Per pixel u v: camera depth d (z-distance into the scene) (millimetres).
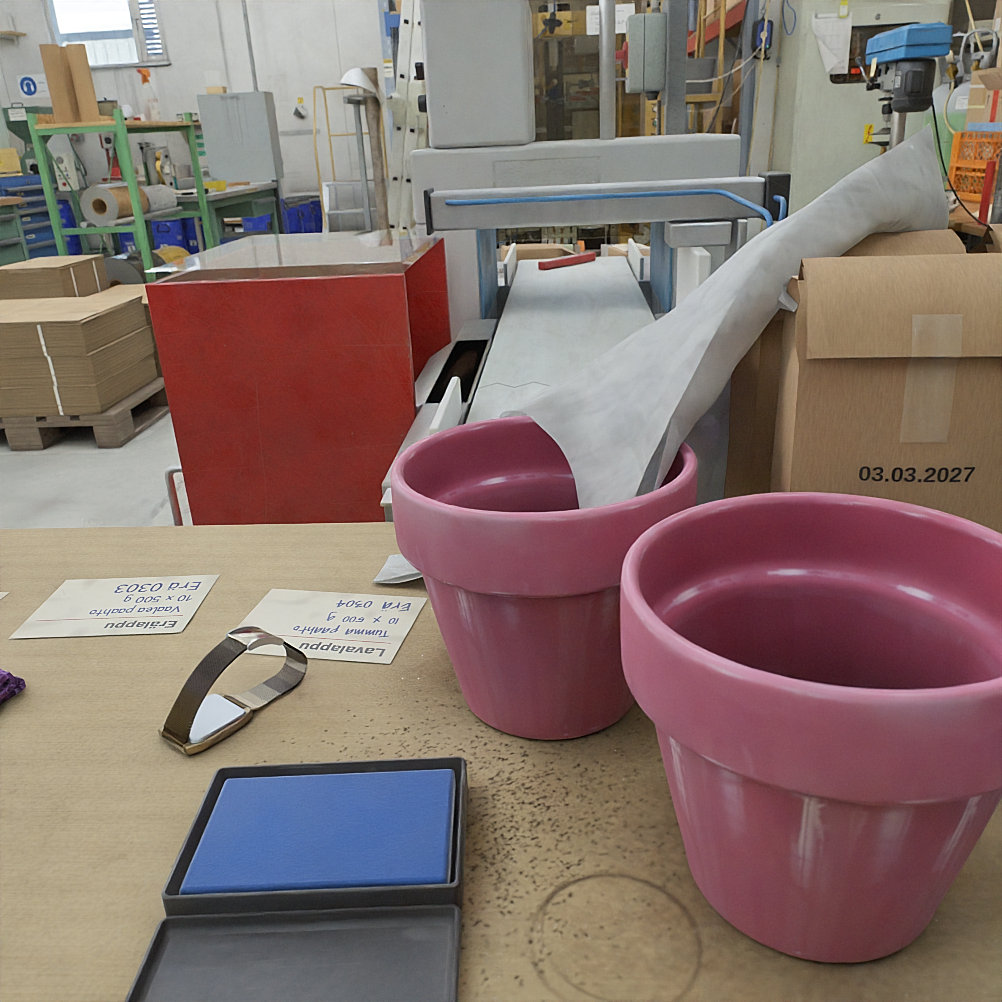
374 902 320
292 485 943
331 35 8558
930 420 368
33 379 3525
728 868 294
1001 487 377
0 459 3547
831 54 4772
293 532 652
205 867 334
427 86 1197
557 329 1200
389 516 718
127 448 3603
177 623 534
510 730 416
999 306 352
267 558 613
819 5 4750
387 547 621
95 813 385
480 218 958
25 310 3684
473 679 412
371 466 929
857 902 276
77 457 3526
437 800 362
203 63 8724
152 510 2971
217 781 381
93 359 3506
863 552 350
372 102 4792
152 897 340
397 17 7881
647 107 4887
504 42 1170
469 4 1155
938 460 374
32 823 381
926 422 369
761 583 357
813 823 259
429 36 1172
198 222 8644
